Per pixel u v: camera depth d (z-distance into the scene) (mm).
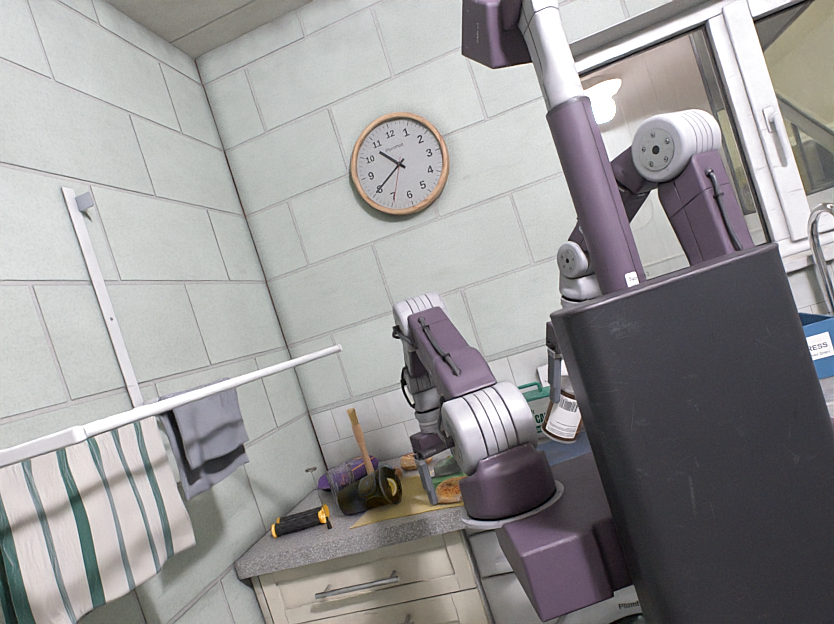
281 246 1868
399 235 1779
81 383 1050
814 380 548
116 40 1485
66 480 666
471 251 1736
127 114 1438
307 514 1416
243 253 1798
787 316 544
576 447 1328
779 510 544
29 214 1053
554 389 1067
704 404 540
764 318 543
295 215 1848
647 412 537
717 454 541
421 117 1685
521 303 1717
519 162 1681
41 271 1040
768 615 544
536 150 1668
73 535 657
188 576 1159
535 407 1489
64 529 650
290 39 1799
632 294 535
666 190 792
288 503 1607
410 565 1256
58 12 1302
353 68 1764
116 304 1197
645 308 537
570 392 1068
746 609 543
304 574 1306
